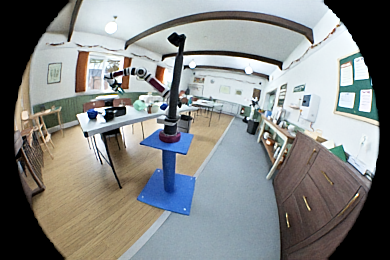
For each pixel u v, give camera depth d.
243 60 3.622
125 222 0.534
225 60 4.197
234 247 0.466
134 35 2.114
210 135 2.747
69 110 1.564
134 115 0.895
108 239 0.326
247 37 1.890
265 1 0.534
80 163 0.874
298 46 1.177
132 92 3.704
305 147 0.701
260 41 1.847
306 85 1.169
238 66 4.586
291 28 0.743
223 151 2.022
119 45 2.268
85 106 1.013
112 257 0.209
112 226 0.446
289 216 0.510
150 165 1.321
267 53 2.324
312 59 0.819
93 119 0.633
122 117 0.789
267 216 0.717
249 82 5.831
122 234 0.425
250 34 1.707
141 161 1.353
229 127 3.819
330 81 0.519
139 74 0.541
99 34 1.383
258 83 5.622
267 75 4.342
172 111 0.597
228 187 1.150
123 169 1.110
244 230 0.612
